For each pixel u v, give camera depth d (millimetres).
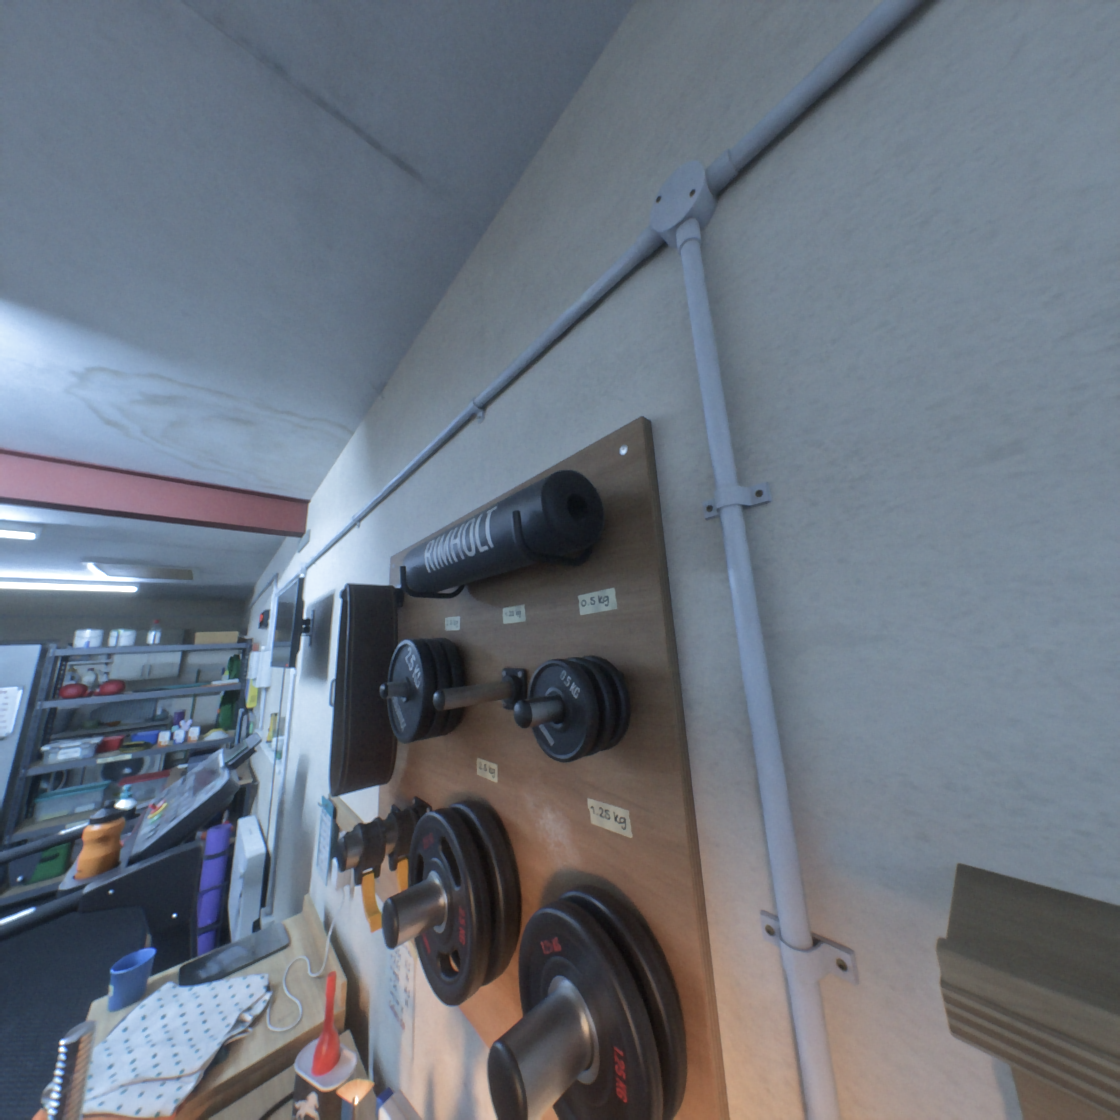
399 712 650
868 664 274
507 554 448
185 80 599
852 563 287
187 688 3442
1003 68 256
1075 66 232
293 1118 553
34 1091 1516
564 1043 298
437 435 857
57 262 856
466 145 695
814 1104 251
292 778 1744
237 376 1232
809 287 331
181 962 1020
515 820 516
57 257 845
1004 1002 144
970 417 249
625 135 532
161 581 4258
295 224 807
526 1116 265
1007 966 147
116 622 5122
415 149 697
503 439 686
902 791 253
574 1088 317
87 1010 1861
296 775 1686
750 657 311
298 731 1762
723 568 360
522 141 694
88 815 2948
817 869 282
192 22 545
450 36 570
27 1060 1638
